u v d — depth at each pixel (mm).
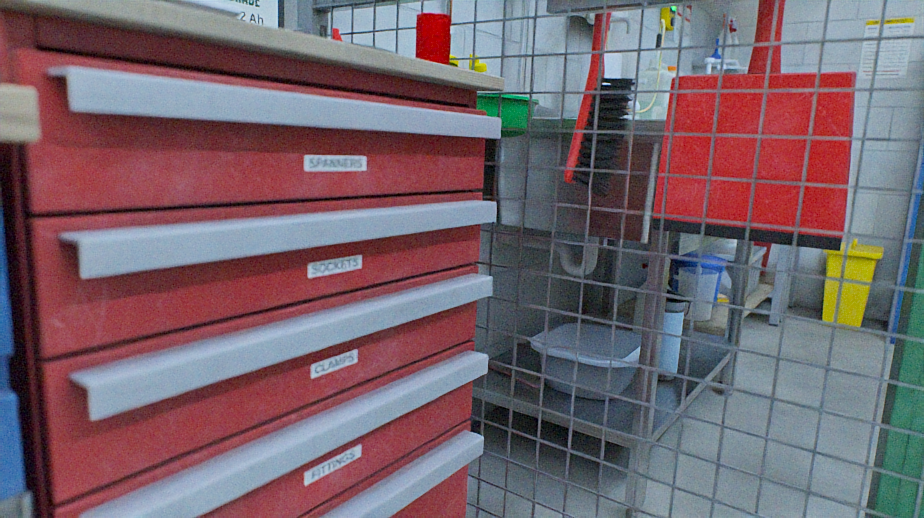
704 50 3318
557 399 1581
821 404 695
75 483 451
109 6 411
